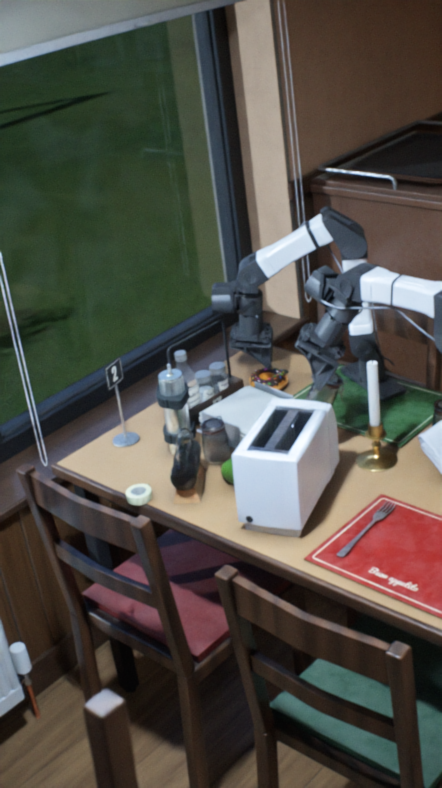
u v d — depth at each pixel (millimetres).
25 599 2603
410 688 1543
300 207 3131
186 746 2201
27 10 2146
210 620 2214
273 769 1991
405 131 3460
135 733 2539
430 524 1962
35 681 2677
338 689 1978
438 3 3489
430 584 1802
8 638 2586
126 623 2265
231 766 2404
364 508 2038
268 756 1963
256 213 3176
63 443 2713
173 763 2434
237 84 2998
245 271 2356
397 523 1979
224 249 3259
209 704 2603
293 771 2367
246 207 3185
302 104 3023
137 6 2384
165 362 3061
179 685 2127
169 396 2238
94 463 2330
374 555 1899
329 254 3181
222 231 3230
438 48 3554
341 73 3138
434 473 2127
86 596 2347
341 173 3171
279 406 2154
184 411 2268
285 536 1996
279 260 2346
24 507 2530
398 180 3024
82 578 2753
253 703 1896
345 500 2080
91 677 2407
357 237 2288
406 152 3243
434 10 3479
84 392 2844
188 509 2120
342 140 3223
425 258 2943
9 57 2132
